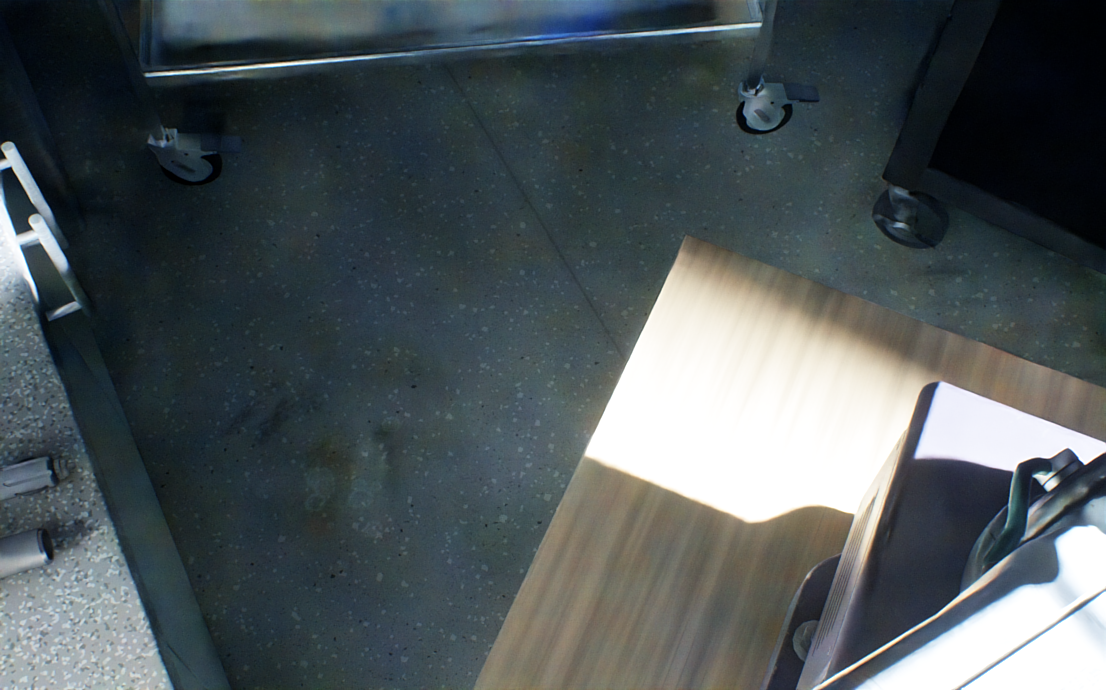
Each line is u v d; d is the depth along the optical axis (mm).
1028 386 849
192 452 1791
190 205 1996
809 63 2182
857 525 665
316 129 2078
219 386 1843
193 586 1697
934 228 1945
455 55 1845
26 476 773
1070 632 323
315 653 1658
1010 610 322
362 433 1814
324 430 1815
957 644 309
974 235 2017
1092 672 318
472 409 1838
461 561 1726
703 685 744
